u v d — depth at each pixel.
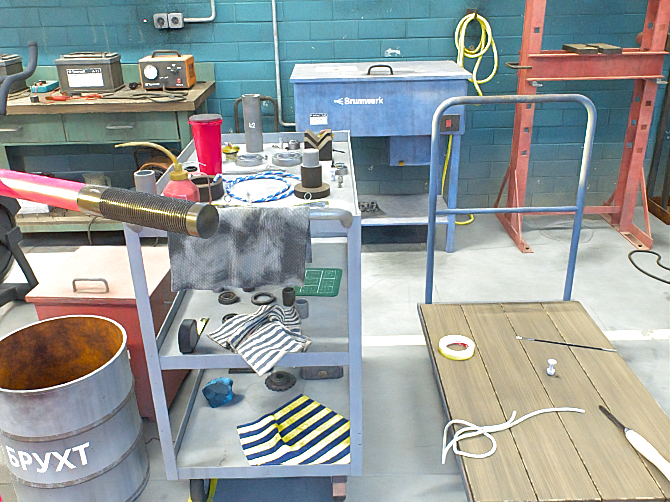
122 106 2.889
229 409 1.829
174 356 1.431
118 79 3.213
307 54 3.370
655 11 3.026
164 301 1.943
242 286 1.272
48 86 3.195
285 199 1.501
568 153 3.610
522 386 1.826
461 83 2.819
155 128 2.994
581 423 1.672
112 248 2.124
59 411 1.479
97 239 3.451
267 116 3.506
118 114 2.965
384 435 1.935
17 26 3.297
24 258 2.672
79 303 1.820
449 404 1.757
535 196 3.716
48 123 2.980
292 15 3.288
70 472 1.552
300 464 1.613
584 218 3.588
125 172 3.631
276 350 1.439
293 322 1.612
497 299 2.723
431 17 3.300
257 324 1.573
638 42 3.267
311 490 1.735
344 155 1.857
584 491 1.453
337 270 1.899
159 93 3.084
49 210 3.312
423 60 3.389
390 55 3.376
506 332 2.101
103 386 1.537
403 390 2.142
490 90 3.457
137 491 1.720
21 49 3.344
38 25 3.296
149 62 3.082
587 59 2.997
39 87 3.157
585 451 1.574
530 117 3.119
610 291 2.769
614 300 2.693
